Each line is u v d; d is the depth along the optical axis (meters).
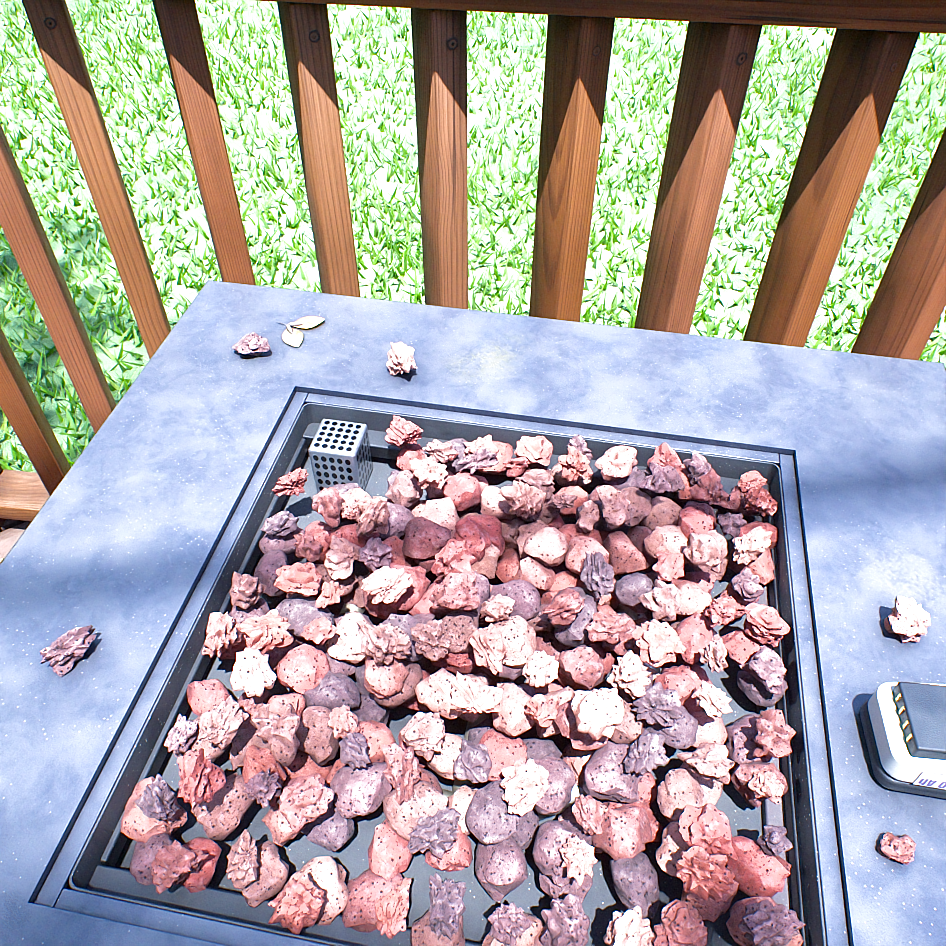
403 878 0.529
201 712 0.599
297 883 0.497
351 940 0.509
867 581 0.659
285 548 0.713
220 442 0.766
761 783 0.551
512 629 0.593
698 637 0.615
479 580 0.632
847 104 0.836
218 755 0.589
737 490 0.749
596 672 0.575
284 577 0.627
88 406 1.277
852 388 0.823
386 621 0.606
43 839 0.518
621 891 0.527
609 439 0.780
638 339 0.876
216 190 0.984
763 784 0.550
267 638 0.588
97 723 0.572
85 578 0.658
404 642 0.567
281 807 0.508
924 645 0.618
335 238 1.009
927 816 0.530
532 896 0.551
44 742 0.563
